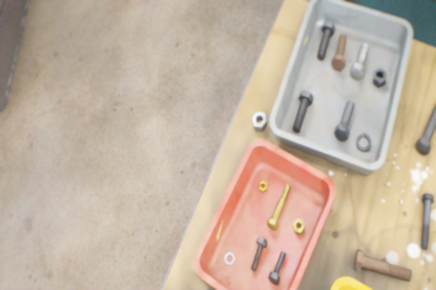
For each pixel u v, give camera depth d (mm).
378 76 752
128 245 1727
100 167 1868
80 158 1904
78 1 2238
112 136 1908
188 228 733
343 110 745
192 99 1890
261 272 683
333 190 664
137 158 1846
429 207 655
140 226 1743
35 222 1845
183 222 1714
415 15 866
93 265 1728
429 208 654
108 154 1881
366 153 712
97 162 1879
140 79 1980
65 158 1920
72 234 1791
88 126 1951
